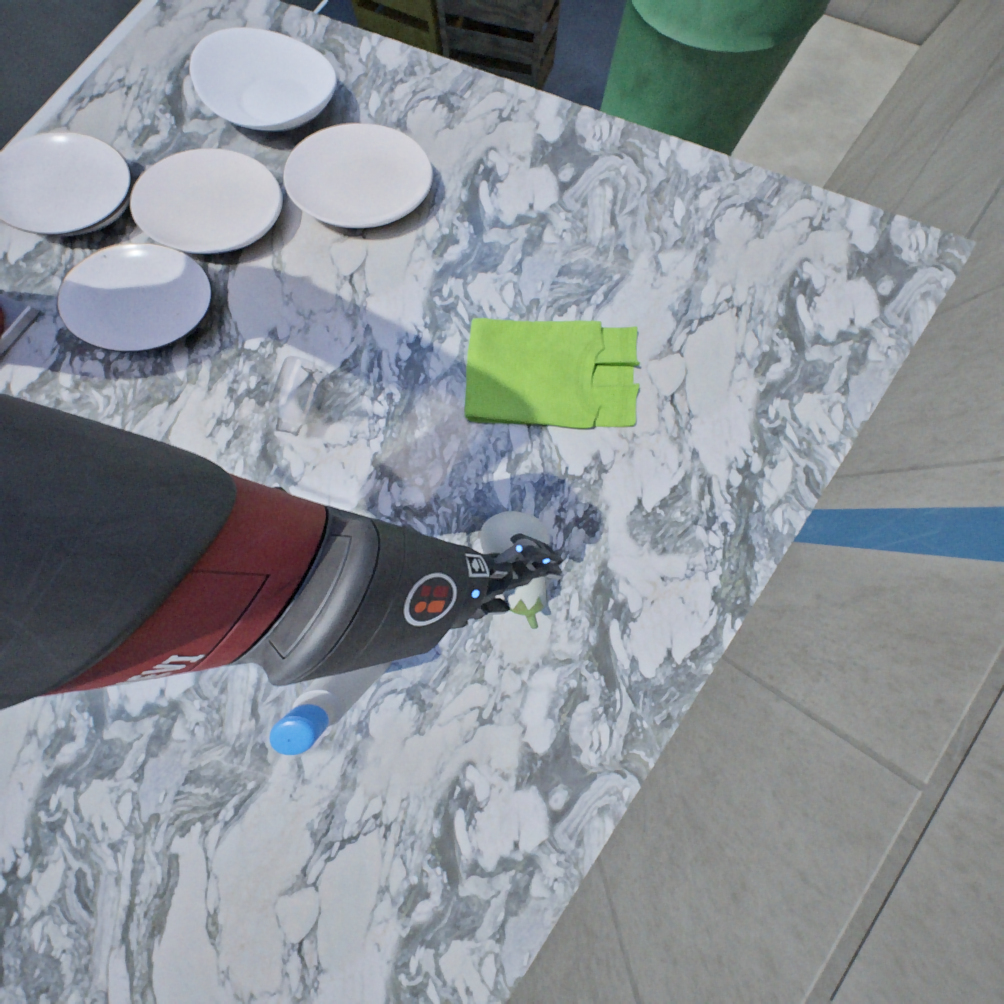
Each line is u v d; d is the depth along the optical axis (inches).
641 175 13.48
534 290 13.03
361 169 13.21
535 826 11.25
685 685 11.67
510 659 11.76
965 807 6.55
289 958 10.90
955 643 8.08
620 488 12.31
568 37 53.97
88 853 11.20
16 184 13.04
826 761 8.81
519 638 11.82
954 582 8.80
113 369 12.76
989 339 12.19
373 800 11.34
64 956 10.92
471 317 12.93
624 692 11.65
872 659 9.31
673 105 30.69
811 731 9.50
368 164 13.23
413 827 11.26
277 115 13.40
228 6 14.25
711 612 11.89
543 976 11.89
